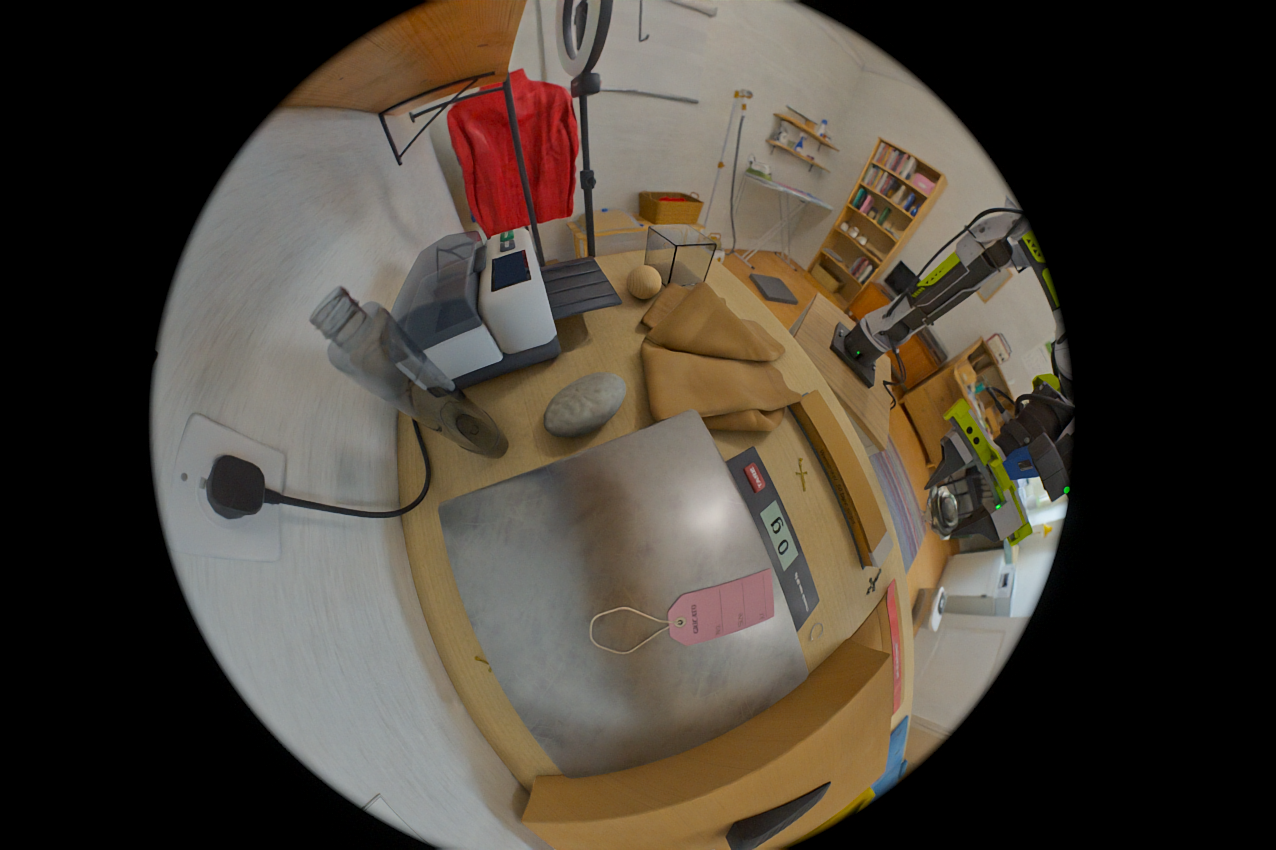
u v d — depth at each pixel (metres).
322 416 0.118
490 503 0.162
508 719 0.105
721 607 0.130
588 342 0.275
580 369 0.258
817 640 0.130
